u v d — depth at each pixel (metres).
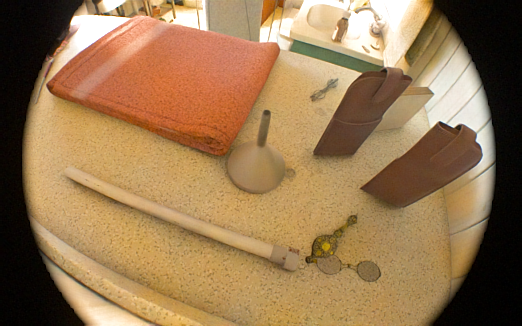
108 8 1.428
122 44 0.462
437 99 0.469
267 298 0.255
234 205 0.317
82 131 0.357
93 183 0.289
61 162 0.320
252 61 0.439
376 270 0.285
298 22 0.897
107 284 0.177
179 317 0.172
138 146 0.354
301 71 0.519
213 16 0.999
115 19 0.596
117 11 2.018
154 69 0.419
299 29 0.858
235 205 0.317
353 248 0.300
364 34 0.923
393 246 0.306
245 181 0.319
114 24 0.577
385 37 0.890
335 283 0.272
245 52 0.470
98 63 0.417
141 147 0.353
